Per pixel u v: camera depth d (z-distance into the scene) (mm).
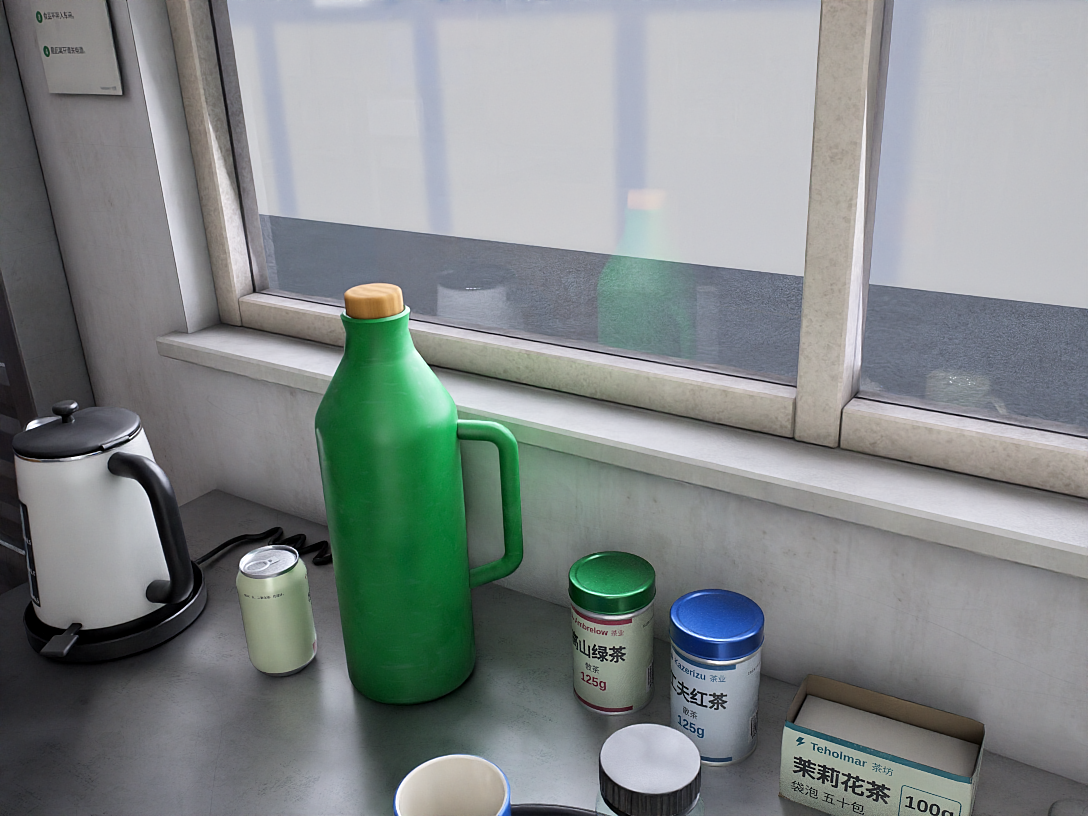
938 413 842
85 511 962
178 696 942
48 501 956
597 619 857
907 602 830
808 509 819
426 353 1116
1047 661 780
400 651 889
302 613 947
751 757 837
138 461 944
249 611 931
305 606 950
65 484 951
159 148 1185
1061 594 756
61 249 1362
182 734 892
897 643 849
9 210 1294
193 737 888
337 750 865
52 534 965
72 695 950
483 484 1062
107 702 938
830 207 805
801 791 782
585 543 1009
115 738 891
